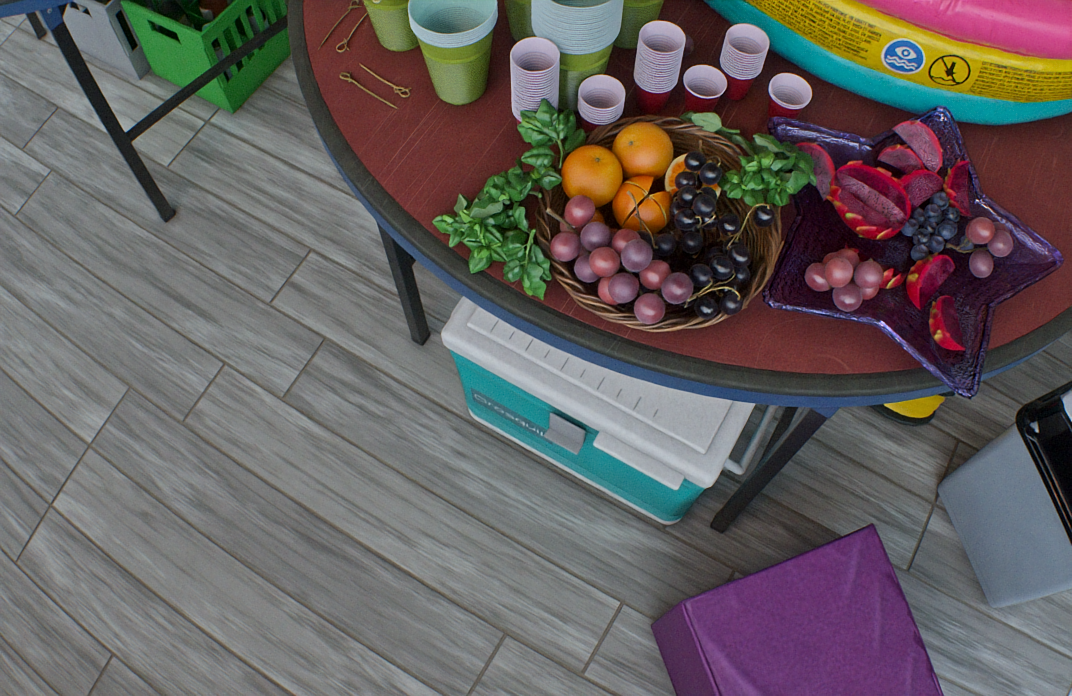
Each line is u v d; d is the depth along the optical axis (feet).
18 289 5.625
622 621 4.857
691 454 4.014
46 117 6.282
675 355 2.880
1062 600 4.900
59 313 5.553
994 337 2.939
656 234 2.875
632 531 5.073
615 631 4.833
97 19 5.835
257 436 5.243
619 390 4.096
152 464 5.142
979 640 4.810
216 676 4.634
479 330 4.210
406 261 4.618
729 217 2.811
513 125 3.248
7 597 4.721
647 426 4.065
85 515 4.984
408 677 4.692
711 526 5.055
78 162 6.085
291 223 5.873
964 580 4.966
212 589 4.845
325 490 5.120
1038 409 3.959
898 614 3.850
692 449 4.024
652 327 2.725
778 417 5.384
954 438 5.354
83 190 5.984
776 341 2.909
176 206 5.919
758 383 2.842
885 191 2.999
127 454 5.161
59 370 5.379
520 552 5.006
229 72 6.184
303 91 3.303
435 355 5.496
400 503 5.104
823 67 3.264
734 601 3.874
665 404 4.073
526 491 5.156
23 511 4.965
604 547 5.030
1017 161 3.276
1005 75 2.921
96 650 4.640
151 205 5.922
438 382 5.423
